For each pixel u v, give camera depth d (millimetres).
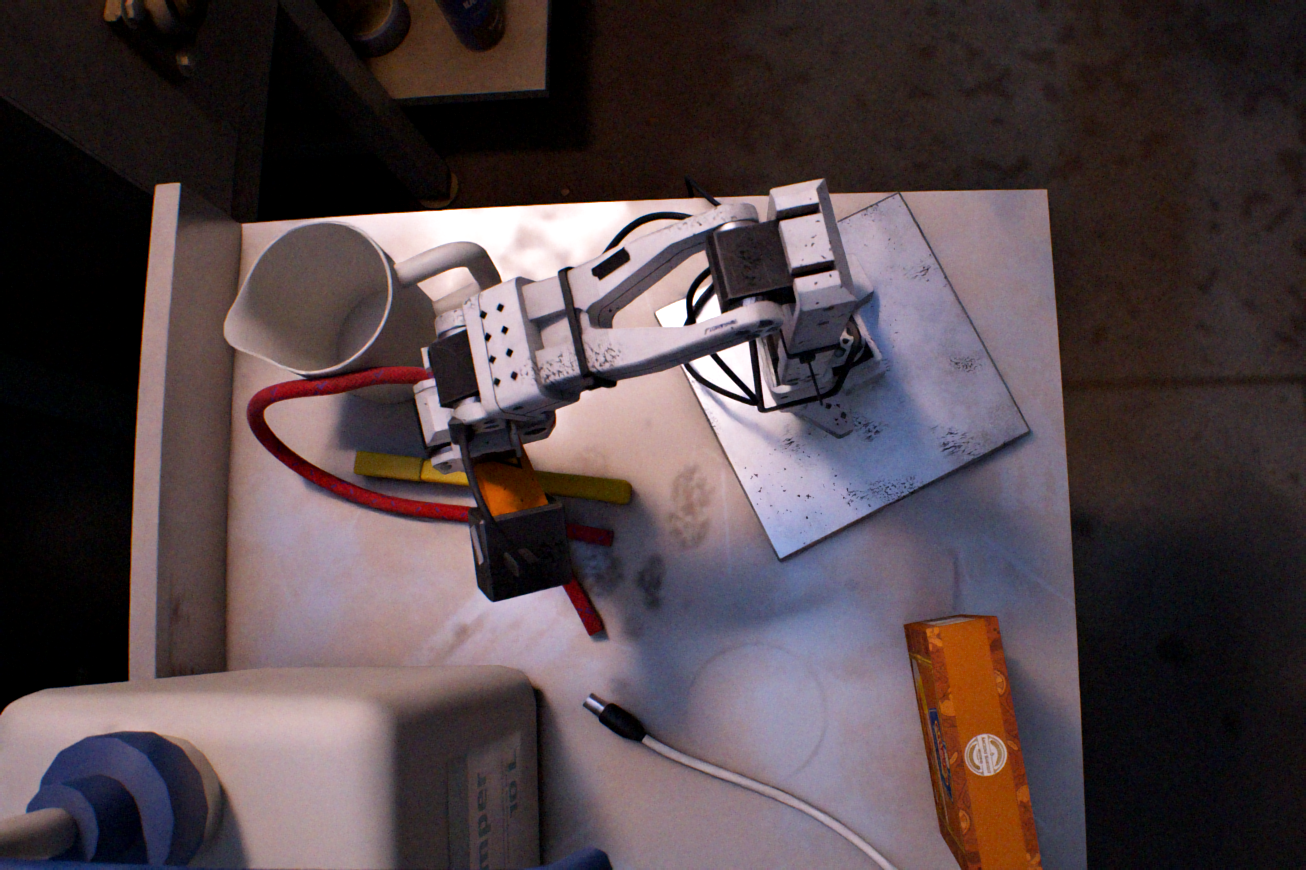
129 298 1615
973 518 674
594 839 646
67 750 360
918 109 1659
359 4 1393
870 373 651
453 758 481
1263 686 1545
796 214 426
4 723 406
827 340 474
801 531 660
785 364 505
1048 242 697
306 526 671
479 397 460
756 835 647
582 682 659
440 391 461
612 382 459
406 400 678
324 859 396
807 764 653
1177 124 1659
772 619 665
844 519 661
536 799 624
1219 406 1600
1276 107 1665
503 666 636
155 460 595
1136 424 1595
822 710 658
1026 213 700
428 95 1385
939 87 1664
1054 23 1681
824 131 1653
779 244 423
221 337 668
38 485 1574
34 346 1604
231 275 682
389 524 671
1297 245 1634
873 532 672
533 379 439
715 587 667
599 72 1665
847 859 646
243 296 572
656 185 1640
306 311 638
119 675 1537
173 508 607
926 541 671
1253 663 1550
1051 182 1645
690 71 1666
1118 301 1620
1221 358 1610
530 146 1648
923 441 668
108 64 749
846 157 1648
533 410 459
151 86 810
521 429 533
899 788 652
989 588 668
